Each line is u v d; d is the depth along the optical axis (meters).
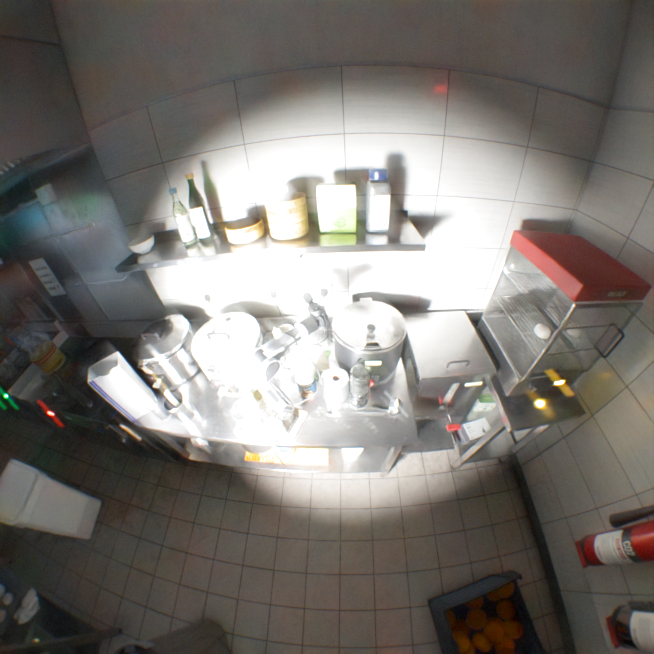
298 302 1.356
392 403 1.026
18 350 1.389
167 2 0.473
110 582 0.877
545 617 0.649
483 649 0.589
